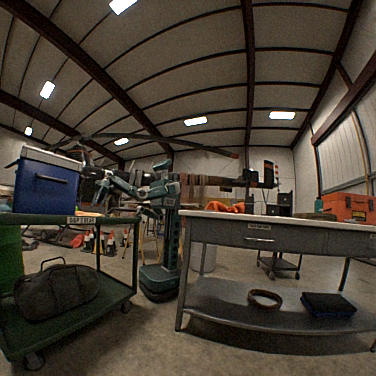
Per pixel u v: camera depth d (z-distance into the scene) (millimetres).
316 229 475
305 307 637
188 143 3310
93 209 2861
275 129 5734
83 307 685
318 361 311
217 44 2534
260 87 3766
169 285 1226
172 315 1007
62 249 2193
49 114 5760
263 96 4136
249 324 615
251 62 2499
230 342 689
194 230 793
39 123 6335
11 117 4753
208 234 754
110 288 992
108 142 9912
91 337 630
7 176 6471
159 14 1690
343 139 2209
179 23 1949
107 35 2224
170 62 3545
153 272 1344
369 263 1314
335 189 2995
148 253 2854
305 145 4979
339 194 568
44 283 493
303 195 5714
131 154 12077
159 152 11359
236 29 1831
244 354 566
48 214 461
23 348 237
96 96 5172
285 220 532
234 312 750
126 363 507
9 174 6604
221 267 2262
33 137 7758
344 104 1562
